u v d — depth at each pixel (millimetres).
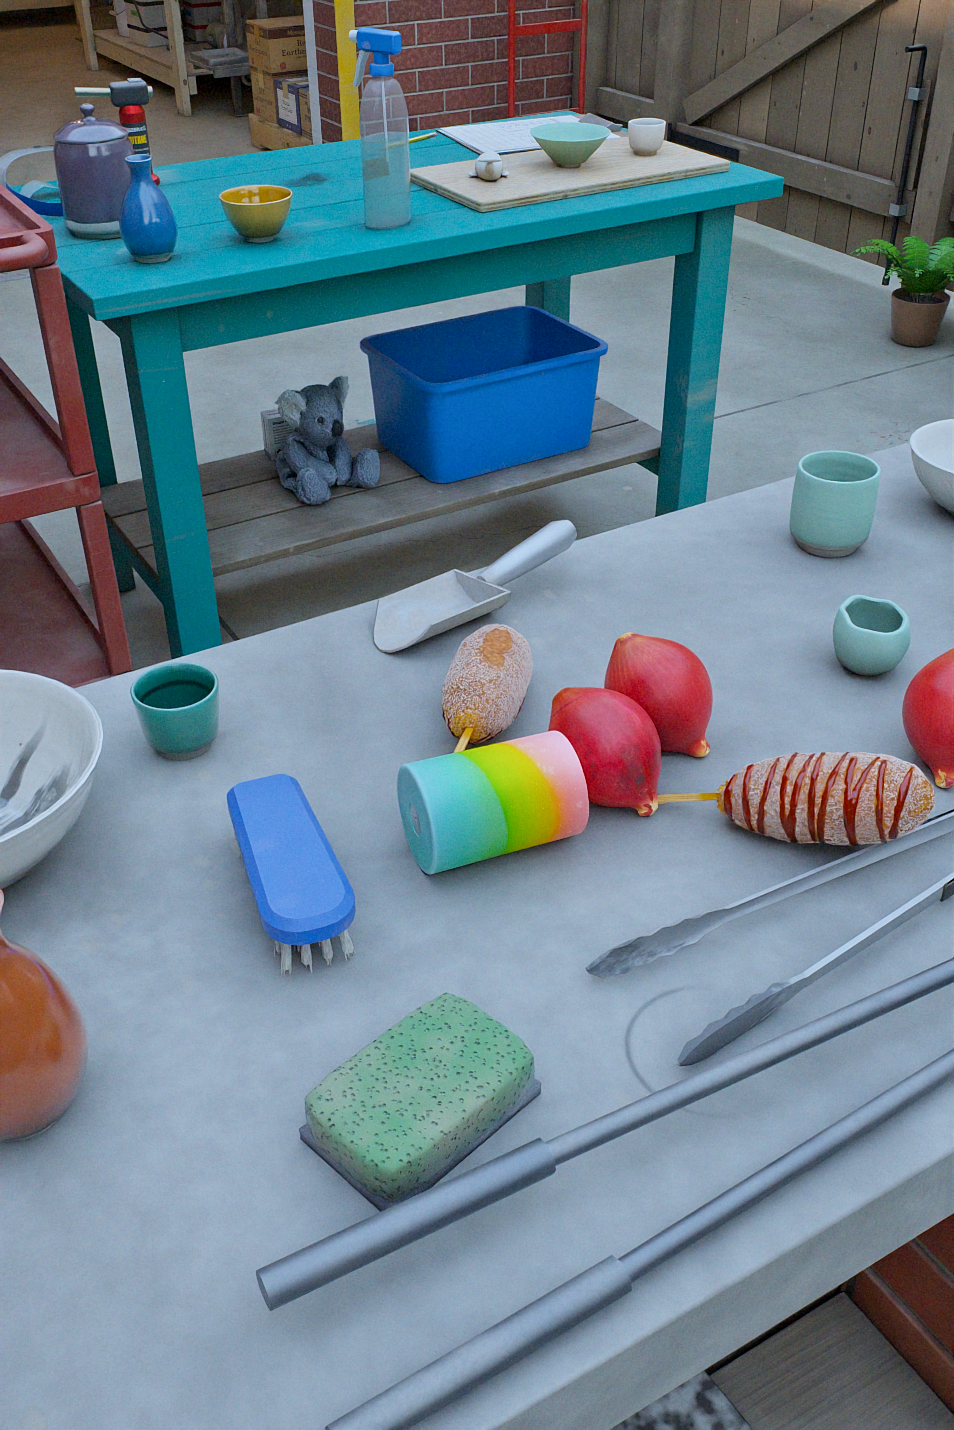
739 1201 615
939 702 862
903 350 3679
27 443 2029
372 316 3949
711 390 2499
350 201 2185
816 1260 633
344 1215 626
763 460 3105
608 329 3839
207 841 846
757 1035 713
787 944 767
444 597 1079
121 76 7110
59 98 6644
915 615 1063
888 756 809
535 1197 633
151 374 1931
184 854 836
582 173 2247
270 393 3468
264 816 798
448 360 2661
